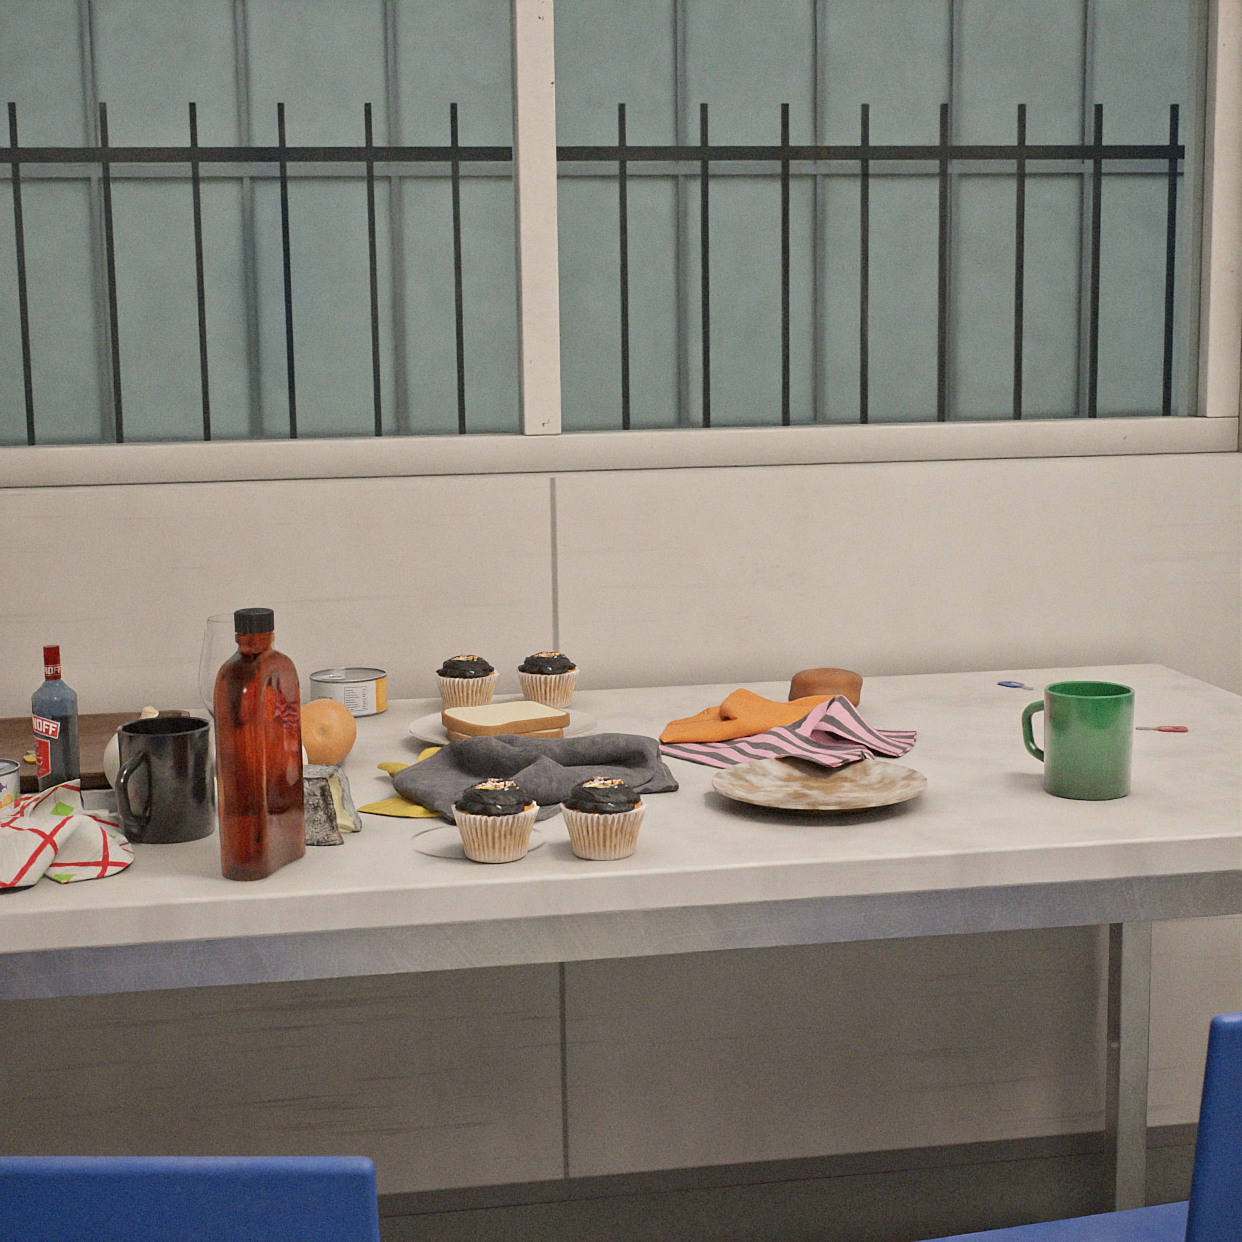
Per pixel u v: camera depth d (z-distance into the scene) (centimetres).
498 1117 251.8
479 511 240.2
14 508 231.0
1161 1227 165.6
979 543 251.6
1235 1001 267.0
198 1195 98.3
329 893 161.1
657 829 178.0
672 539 244.8
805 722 212.7
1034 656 255.0
